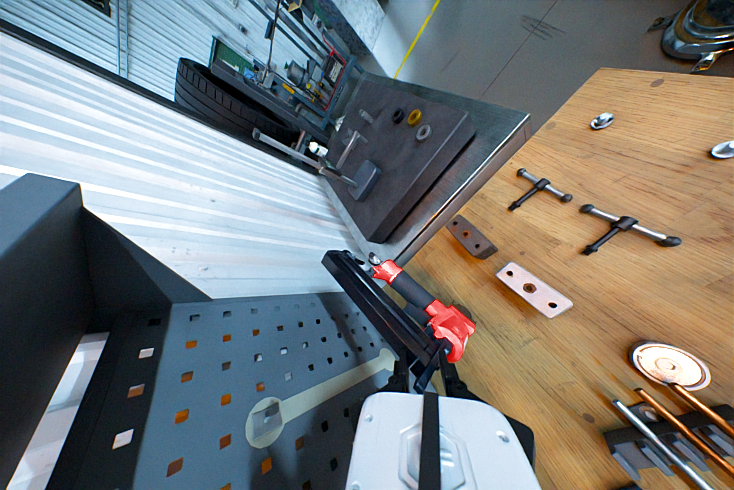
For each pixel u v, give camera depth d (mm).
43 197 121
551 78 1046
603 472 256
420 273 497
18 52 520
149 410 181
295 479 202
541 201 343
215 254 392
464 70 1433
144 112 651
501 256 374
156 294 231
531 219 349
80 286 170
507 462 94
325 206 971
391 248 655
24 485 155
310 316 364
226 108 933
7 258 96
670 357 225
